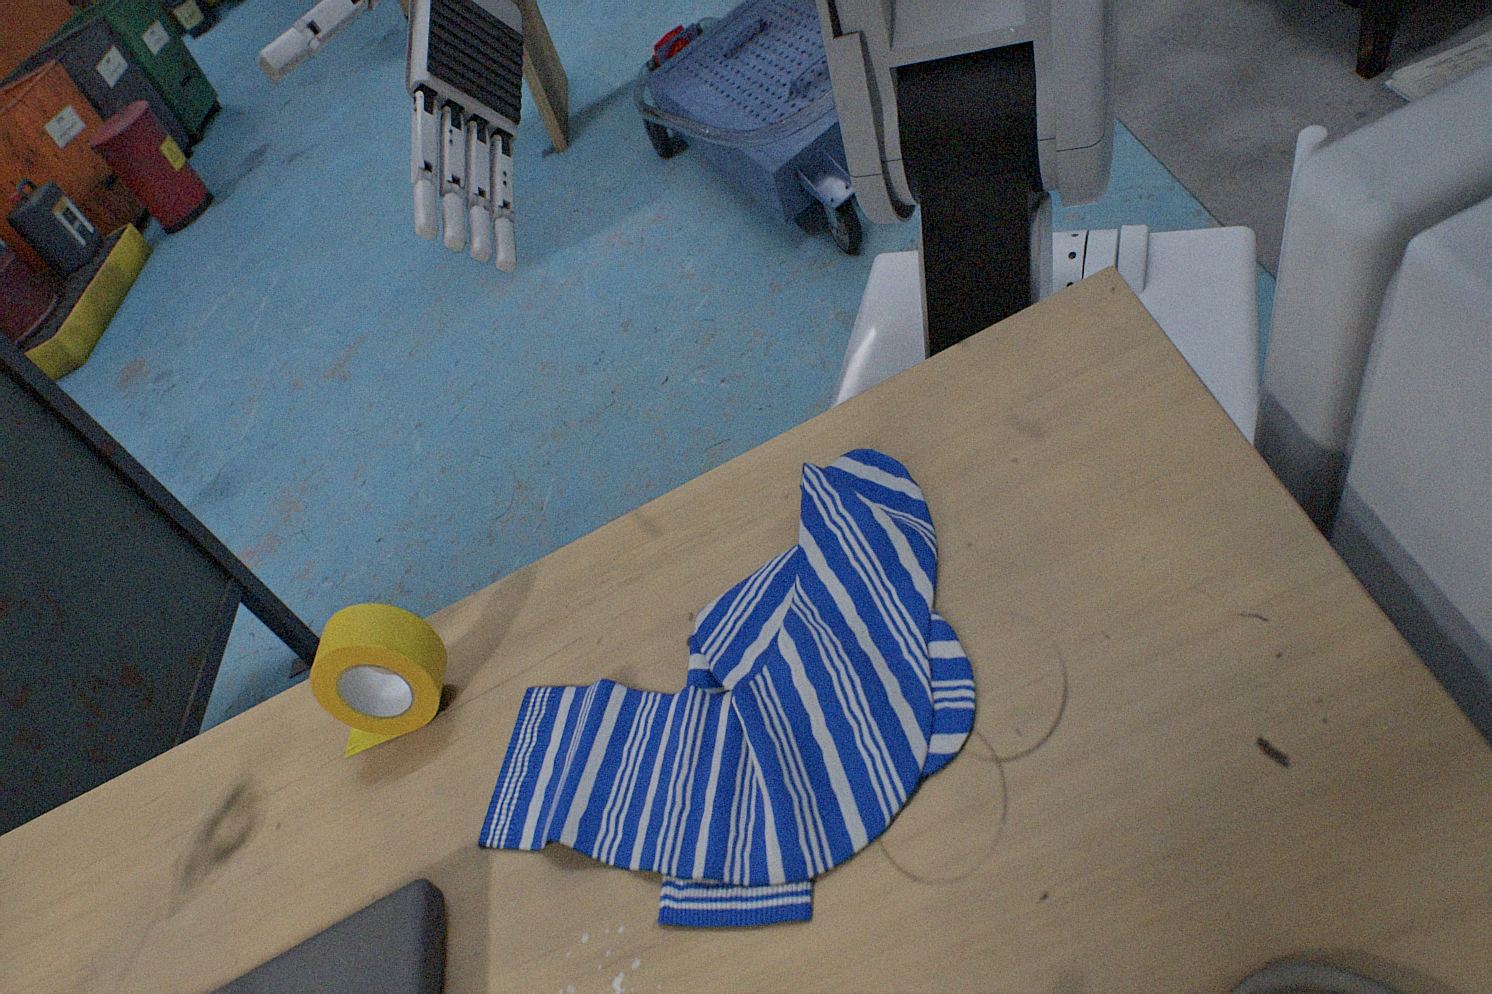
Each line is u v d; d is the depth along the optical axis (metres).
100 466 1.371
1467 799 0.269
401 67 4.073
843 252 1.884
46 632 1.206
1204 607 0.334
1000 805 0.320
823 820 0.337
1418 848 0.266
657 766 0.379
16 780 1.112
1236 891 0.277
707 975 0.324
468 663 0.468
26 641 1.176
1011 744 0.332
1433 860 0.263
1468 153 0.302
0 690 1.125
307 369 2.557
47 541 1.247
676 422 1.760
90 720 1.230
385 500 1.996
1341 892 0.267
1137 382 0.409
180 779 0.502
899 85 0.663
